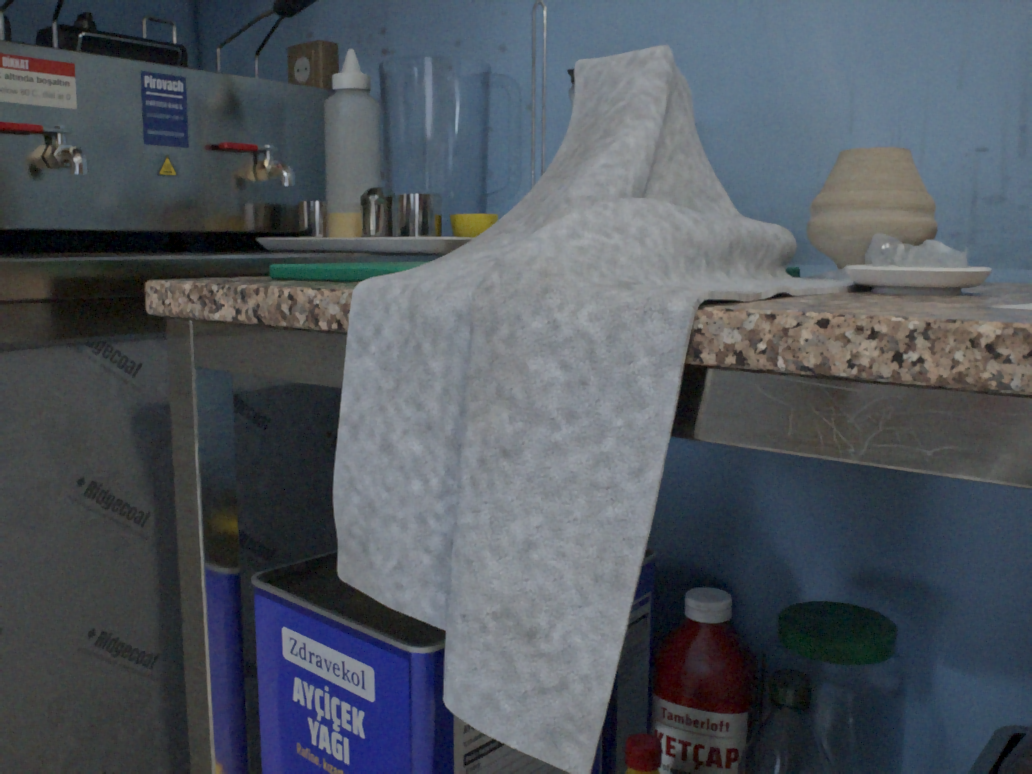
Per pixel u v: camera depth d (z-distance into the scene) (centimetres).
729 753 93.9
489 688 55.9
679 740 95.6
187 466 82.9
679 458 117.0
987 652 96.6
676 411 51.6
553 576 53.8
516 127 127.2
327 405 112.2
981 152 91.8
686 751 95.4
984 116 91.3
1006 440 41.3
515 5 125.0
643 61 75.6
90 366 89.6
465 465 56.2
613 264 58.0
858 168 70.9
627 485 51.4
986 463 41.9
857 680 105.7
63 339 87.4
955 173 93.5
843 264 73.2
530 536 54.2
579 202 62.0
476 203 133.0
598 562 52.6
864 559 103.7
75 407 88.8
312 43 145.2
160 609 97.7
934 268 60.2
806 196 103.3
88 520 90.9
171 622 98.9
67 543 89.5
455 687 57.3
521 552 54.5
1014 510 93.5
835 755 108.4
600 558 52.5
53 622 89.1
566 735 54.2
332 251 118.2
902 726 103.0
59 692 90.2
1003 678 95.9
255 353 75.0
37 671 88.3
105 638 93.3
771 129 105.0
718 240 66.7
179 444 83.3
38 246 152.0
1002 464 41.5
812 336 45.0
